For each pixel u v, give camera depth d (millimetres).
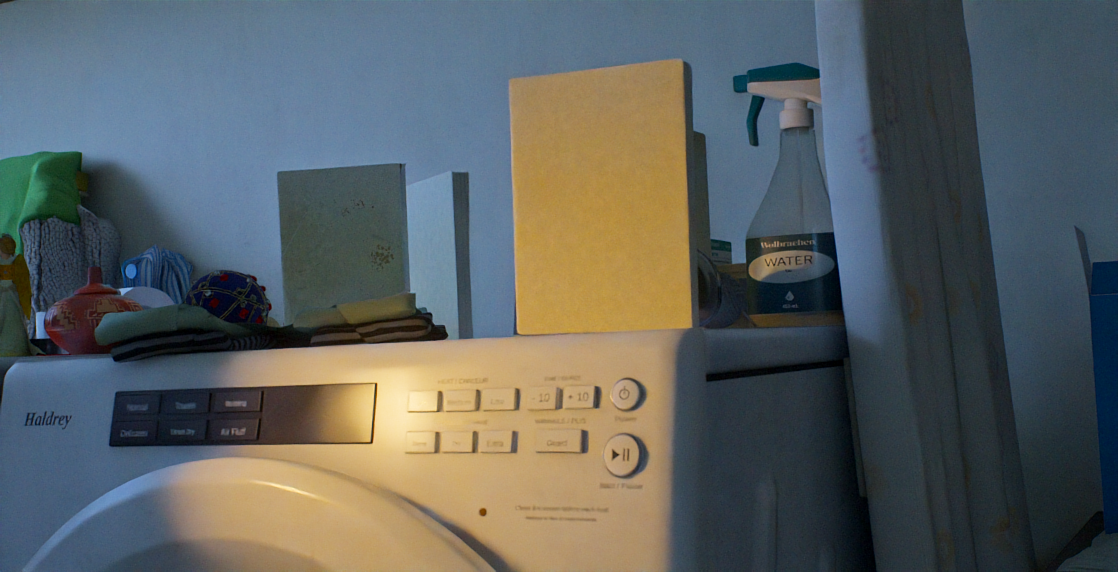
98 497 1076
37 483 1116
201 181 2177
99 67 2294
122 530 983
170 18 2215
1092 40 1514
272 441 995
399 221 1451
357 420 961
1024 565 1368
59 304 1390
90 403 1104
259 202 2116
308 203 1475
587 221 1015
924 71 1285
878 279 1081
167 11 2218
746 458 931
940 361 1186
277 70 2101
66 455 1106
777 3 1696
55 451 1113
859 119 1092
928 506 1062
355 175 1465
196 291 1564
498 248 1895
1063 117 1527
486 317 1903
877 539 1093
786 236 1244
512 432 895
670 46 1768
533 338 916
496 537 887
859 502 1174
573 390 880
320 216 1472
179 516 956
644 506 842
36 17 2371
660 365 858
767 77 1273
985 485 1251
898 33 1202
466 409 916
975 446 1255
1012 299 1550
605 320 1007
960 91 1440
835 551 1091
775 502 963
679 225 985
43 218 2130
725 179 1726
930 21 1345
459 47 1934
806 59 1676
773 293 1248
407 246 1463
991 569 1241
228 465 947
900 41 1204
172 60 2212
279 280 2093
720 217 1729
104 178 2285
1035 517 1534
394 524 872
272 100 2106
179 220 2199
